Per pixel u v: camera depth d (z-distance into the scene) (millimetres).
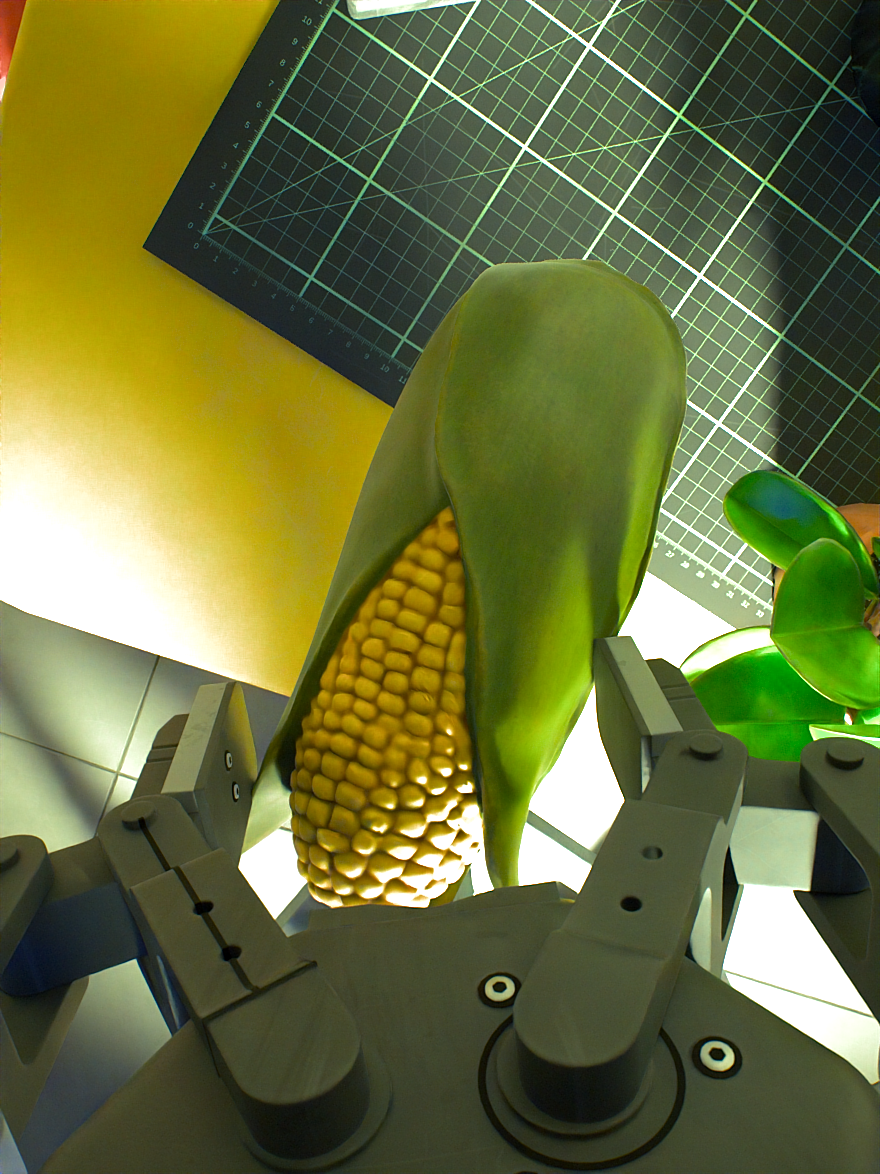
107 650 1018
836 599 355
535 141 420
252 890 112
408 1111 90
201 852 128
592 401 174
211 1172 85
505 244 432
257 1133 86
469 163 421
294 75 406
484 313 183
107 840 132
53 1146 1216
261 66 404
